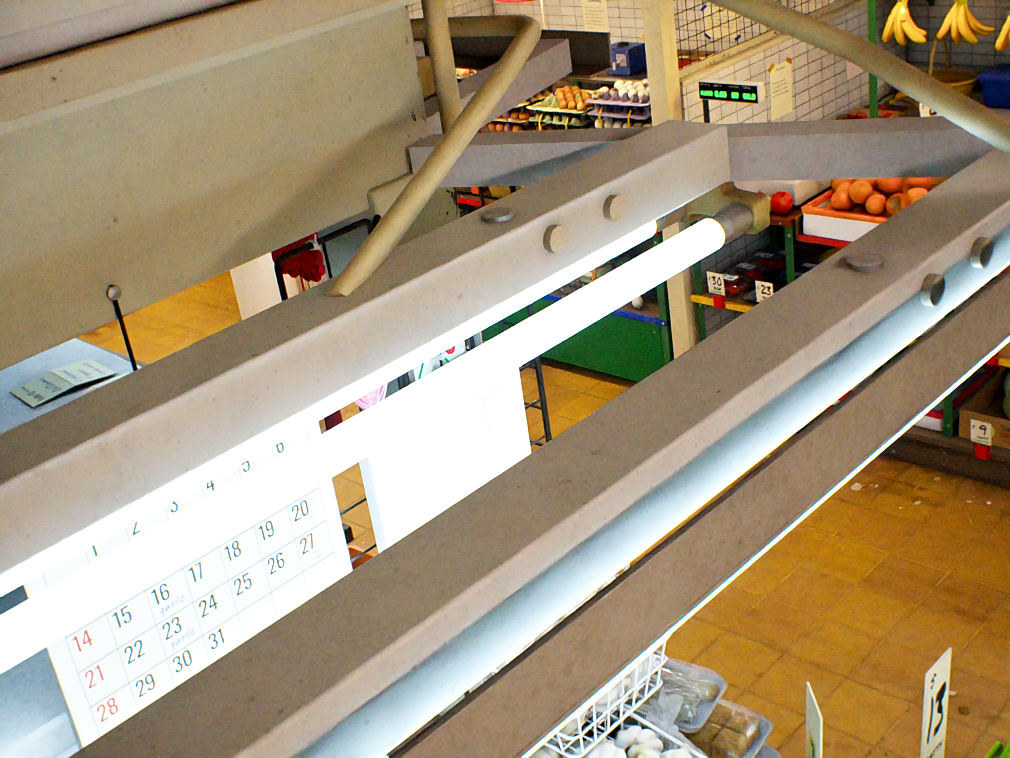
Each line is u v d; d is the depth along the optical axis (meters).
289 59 1.139
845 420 0.695
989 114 0.984
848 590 4.078
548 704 0.557
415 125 1.259
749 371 0.751
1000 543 4.185
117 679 1.120
